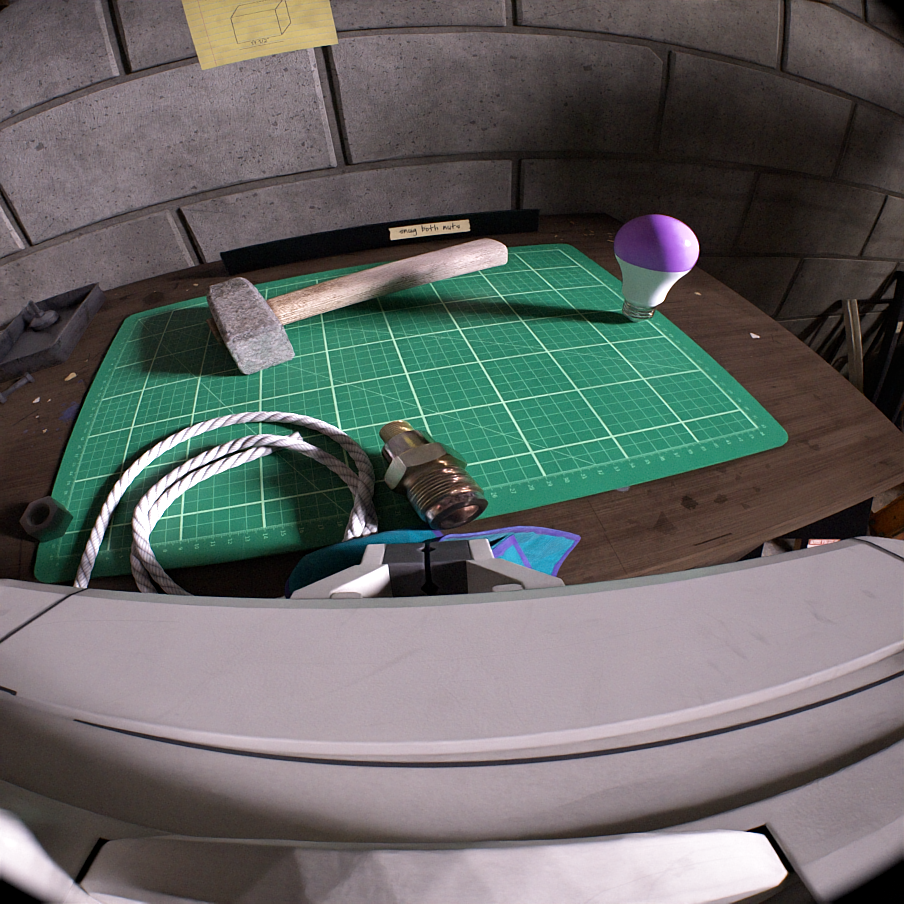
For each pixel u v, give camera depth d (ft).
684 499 0.789
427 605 0.225
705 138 1.548
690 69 1.217
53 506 0.774
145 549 0.720
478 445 0.897
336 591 0.294
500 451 0.883
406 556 0.361
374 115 1.326
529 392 0.995
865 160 1.620
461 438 0.912
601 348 1.095
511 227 1.643
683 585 0.219
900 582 0.170
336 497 0.829
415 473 0.736
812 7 0.752
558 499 0.798
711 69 1.208
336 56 1.076
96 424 1.017
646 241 0.896
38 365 1.237
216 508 0.822
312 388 1.046
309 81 1.147
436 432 0.927
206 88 1.069
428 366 1.076
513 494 0.812
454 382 1.030
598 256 1.506
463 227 1.607
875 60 0.957
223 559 0.744
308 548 0.758
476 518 0.786
